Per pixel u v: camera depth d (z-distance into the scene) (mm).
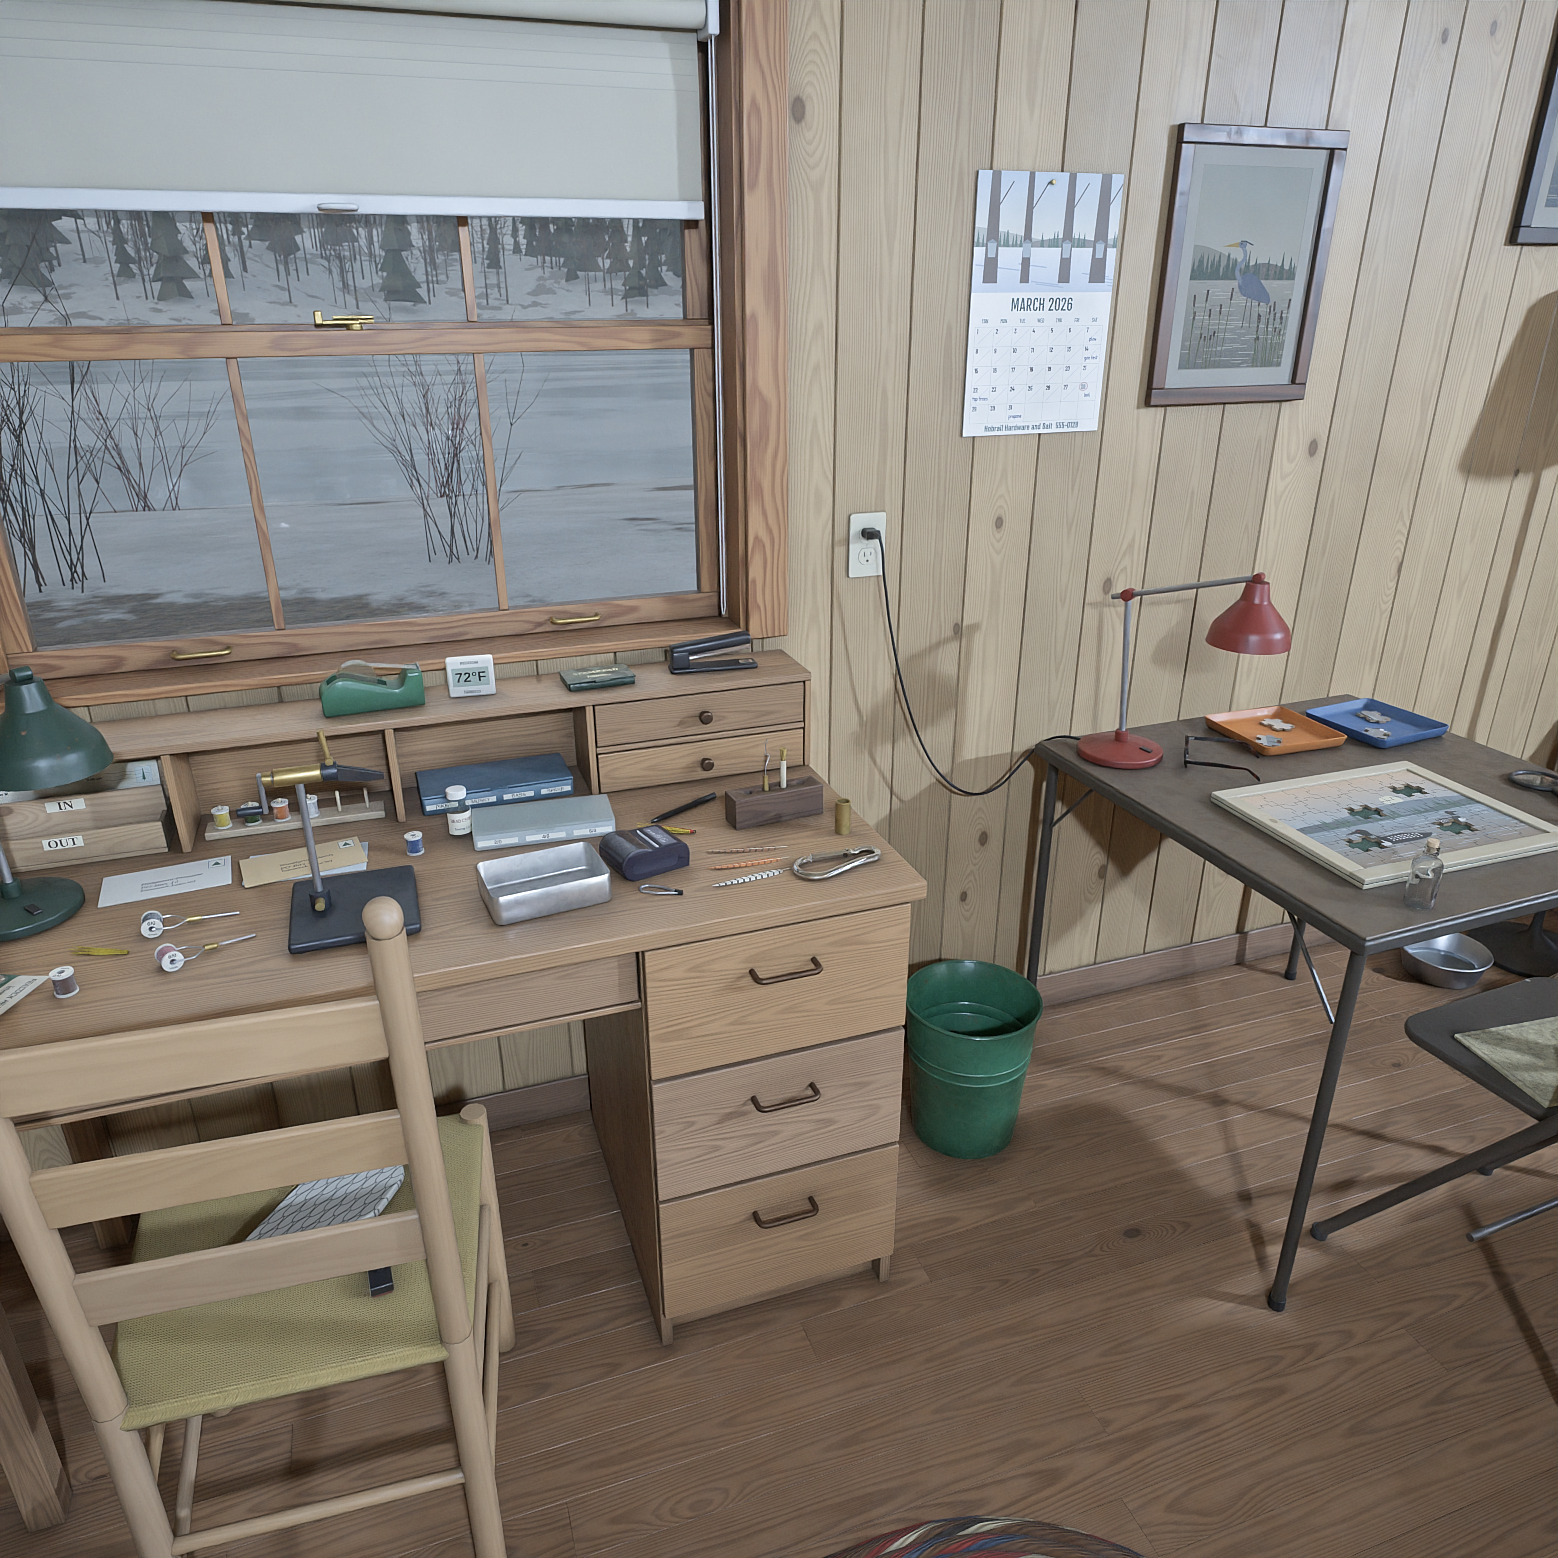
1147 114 1900
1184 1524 1501
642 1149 1678
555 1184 2084
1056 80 1829
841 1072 1646
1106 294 1992
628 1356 1744
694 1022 1525
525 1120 2232
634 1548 1476
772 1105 1587
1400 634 2540
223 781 1773
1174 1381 1698
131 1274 1088
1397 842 1752
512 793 1808
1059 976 2572
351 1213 1407
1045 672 2257
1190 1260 1911
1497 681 2702
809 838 1693
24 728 1241
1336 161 2029
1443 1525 1497
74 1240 1966
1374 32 1980
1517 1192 2051
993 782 2316
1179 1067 2389
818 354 1867
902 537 2043
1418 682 2616
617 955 1444
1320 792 1929
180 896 1539
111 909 1507
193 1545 1262
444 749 1873
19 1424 1431
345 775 1415
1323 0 1928
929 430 1982
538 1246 1947
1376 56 1998
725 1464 1581
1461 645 2618
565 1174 2107
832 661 2088
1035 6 1775
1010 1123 2138
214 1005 1300
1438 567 2503
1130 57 1855
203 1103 2000
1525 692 2750
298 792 1405
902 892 1557
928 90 1769
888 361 1910
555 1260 1919
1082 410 2061
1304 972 2721
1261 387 2154
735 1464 1581
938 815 2301
